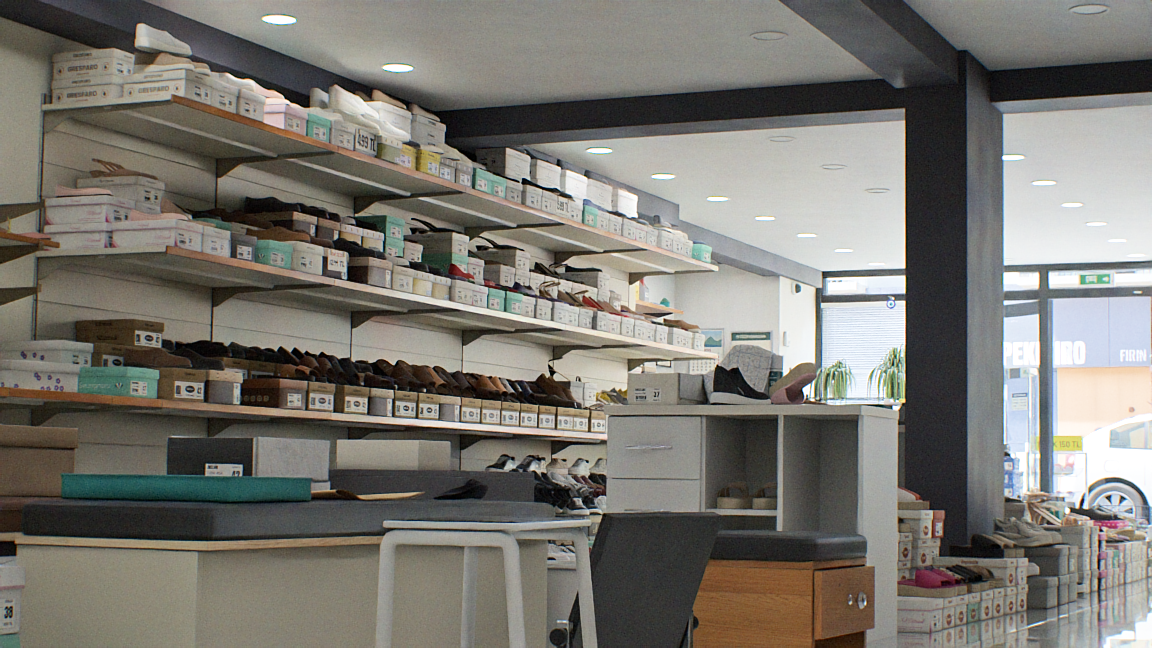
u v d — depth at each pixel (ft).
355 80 30.587
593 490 36.390
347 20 26.612
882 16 24.079
